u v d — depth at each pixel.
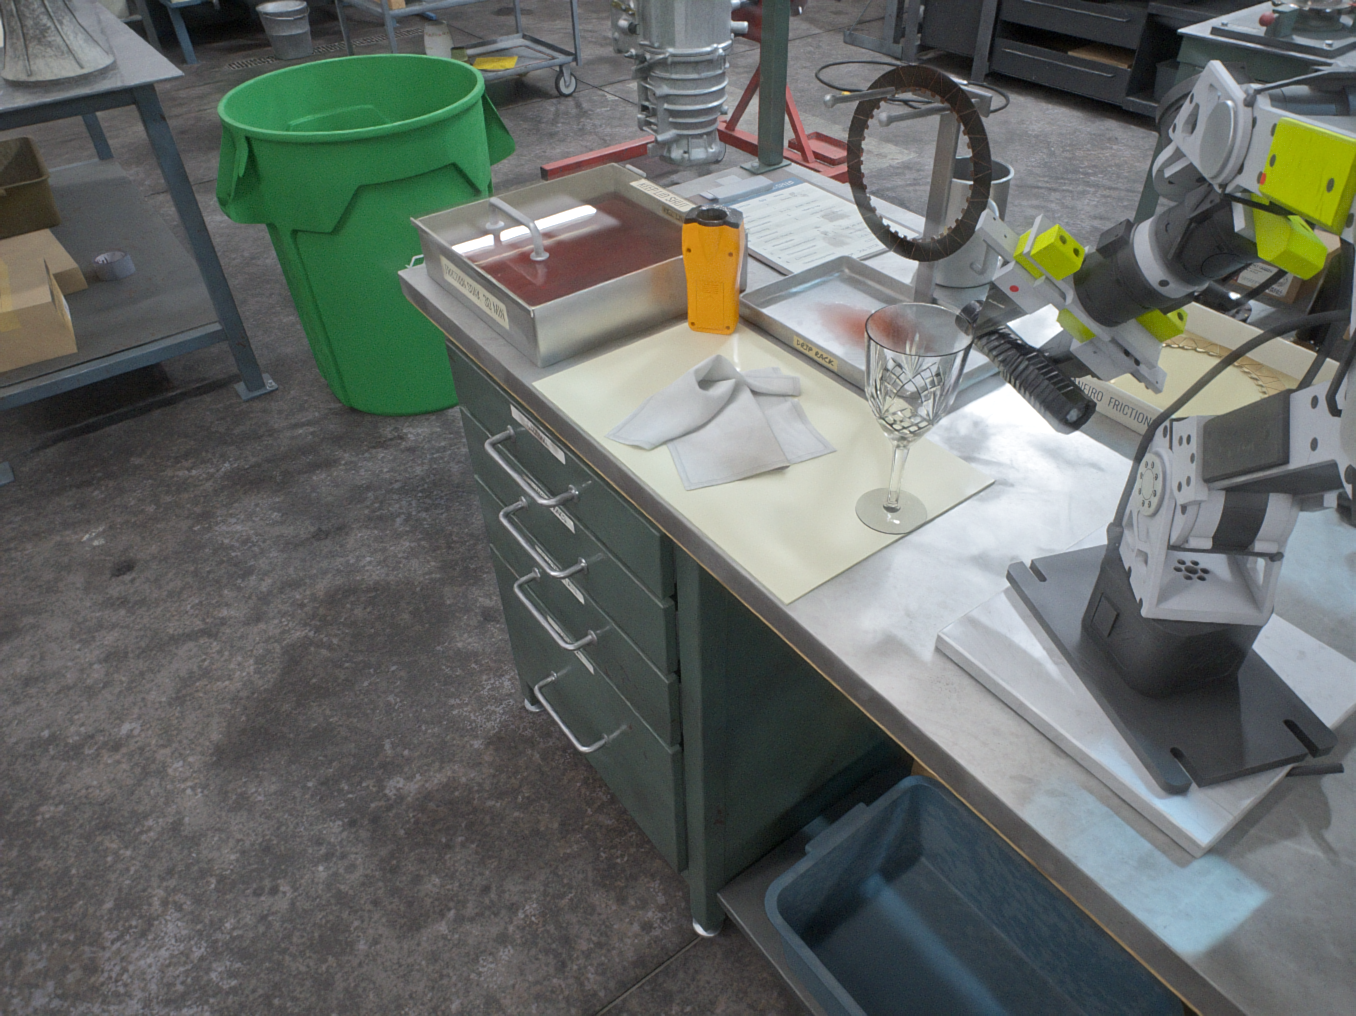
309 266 2.289
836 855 1.273
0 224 2.981
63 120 4.625
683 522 0.836
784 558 0.791
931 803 1.337
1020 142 4.030
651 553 0.963
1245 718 0.626
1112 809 0.606
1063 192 3.607
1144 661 0.627
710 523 0.827
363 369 2.460
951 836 1.327
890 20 4.992
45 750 1.751
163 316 2.580
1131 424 0.918
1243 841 0.587
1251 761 0.600
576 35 4.478
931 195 1.014
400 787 1.669
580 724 1.467
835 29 5.538
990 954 1.288
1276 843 0.585
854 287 1.154
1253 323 2.361
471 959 1.433
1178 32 2.019
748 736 1.191
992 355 0.756
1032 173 3.761
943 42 4.757
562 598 1.276
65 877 1.555
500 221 1.145
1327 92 0.507
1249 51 1.935
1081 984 1.214
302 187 2.115
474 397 1.233
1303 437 0.443
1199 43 2.005
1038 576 0.742
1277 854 0.580
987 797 0.627
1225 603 0.603
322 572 2.099
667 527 0.867
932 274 1.059
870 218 1.031
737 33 3.241
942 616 0.739
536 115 4.483
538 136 4.256
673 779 1.207
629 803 1.421
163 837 1.606
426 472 2.369
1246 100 0.511
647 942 1.446
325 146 2.044
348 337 2.400
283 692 1.841
